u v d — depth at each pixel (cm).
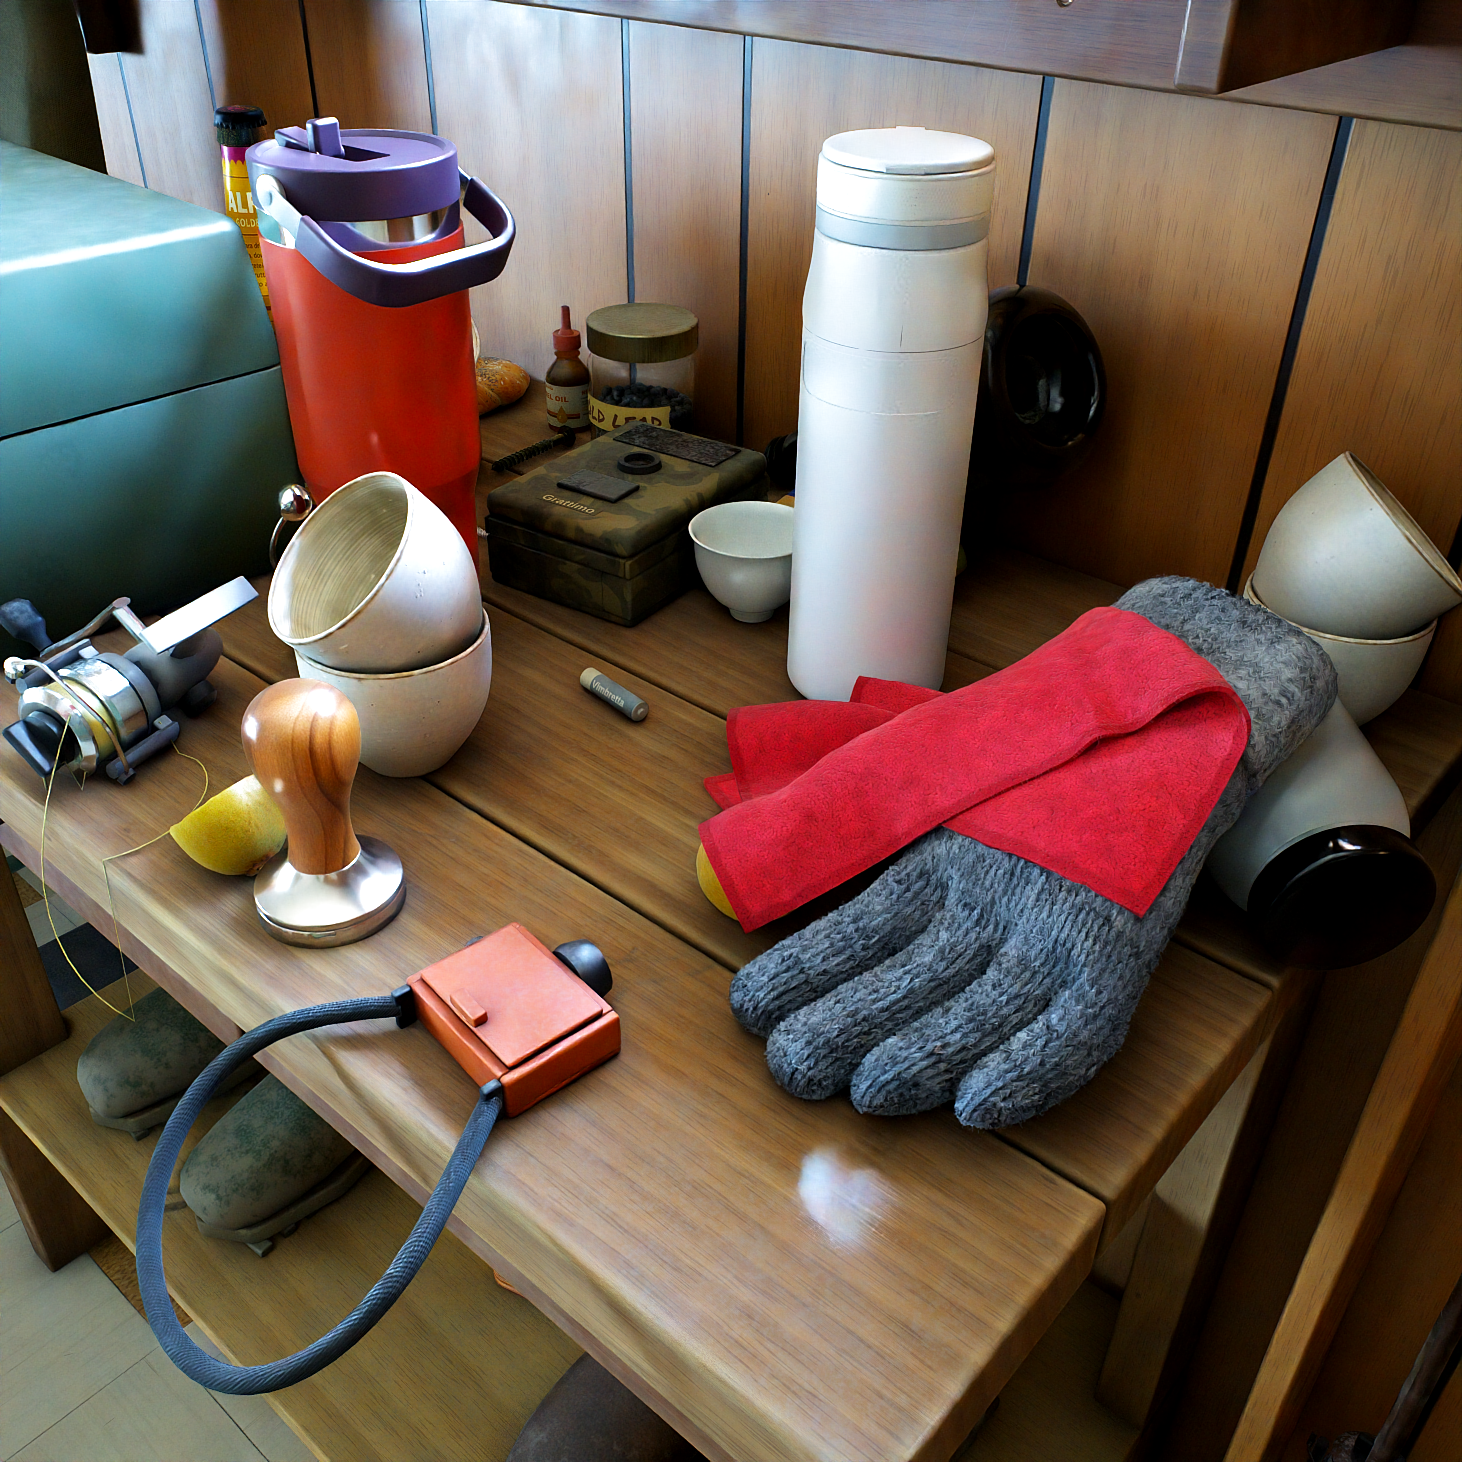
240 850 55.2
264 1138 106.4
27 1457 119.1
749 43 81.9
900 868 50.5
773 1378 39.1
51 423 66.6
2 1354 127.0
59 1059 122.5
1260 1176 92.1
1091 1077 44.7
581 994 48.4
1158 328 72.5
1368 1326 91.3
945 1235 43.1
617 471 78.1
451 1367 99.0
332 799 51.5
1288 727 49.5
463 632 58.8
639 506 74.3
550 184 97.6
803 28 76.3
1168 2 63.2
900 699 63.9
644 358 85.7
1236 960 53.7
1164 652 49.7
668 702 68.6
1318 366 67.9
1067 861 47.0
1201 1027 50.7
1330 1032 83.6
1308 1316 73.5
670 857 58.4
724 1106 47.2
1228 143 66.3
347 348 60.7
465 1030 47.4
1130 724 49.2
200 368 71.2
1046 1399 97.7
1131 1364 93.5
